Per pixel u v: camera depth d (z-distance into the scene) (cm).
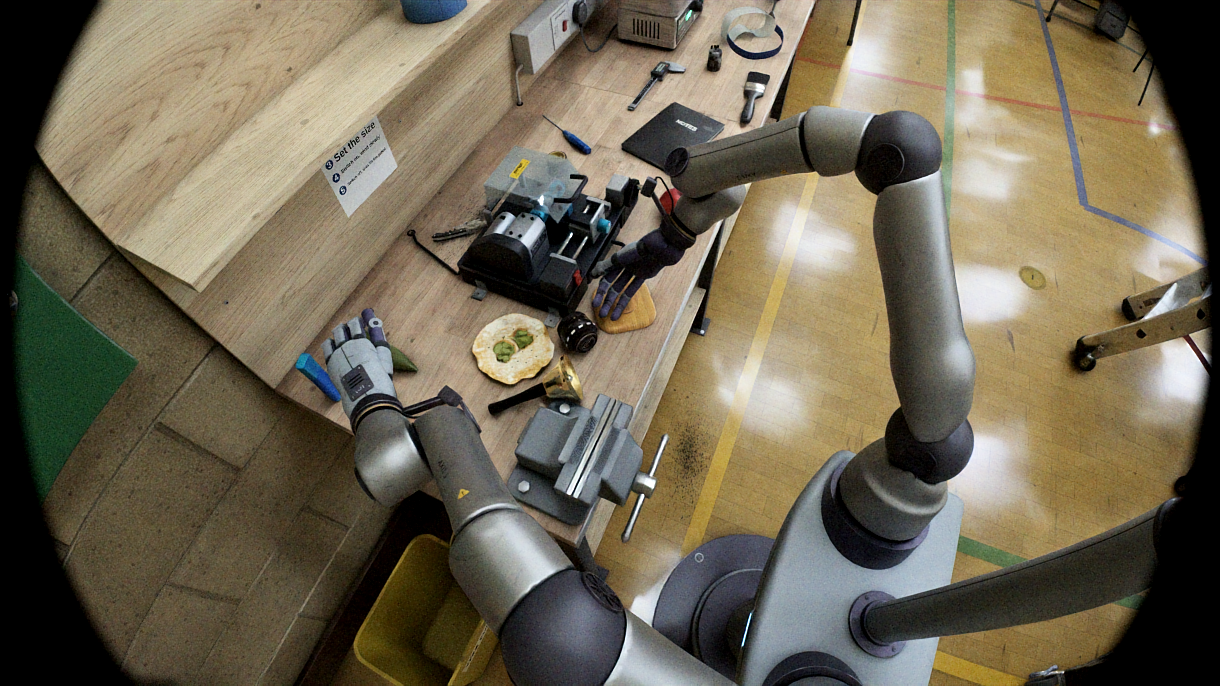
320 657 125.8
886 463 68.9
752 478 162.9
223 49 61.2
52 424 43.6
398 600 122.2
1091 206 223.0
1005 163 239.6
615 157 118.3
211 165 63.2
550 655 34.1
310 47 73.3
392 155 97.7
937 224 54.7
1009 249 209.8
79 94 46.1
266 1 64.0
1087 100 271.2
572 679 33.9
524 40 118.7
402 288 99.9
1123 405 168.4
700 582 142.8
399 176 101.6
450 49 102.3
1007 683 125.7
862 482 70.6
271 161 62.6
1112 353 166.4
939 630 51.9
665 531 155.2
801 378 181.1
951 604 48.9
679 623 137.3
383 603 116.2
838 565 74.4
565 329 87.1
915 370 60.1
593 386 87.1
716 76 134.7
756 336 191.0
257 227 58.1
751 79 131.3
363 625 111.4
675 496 160.8
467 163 119.1
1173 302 157.9
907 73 282.1
